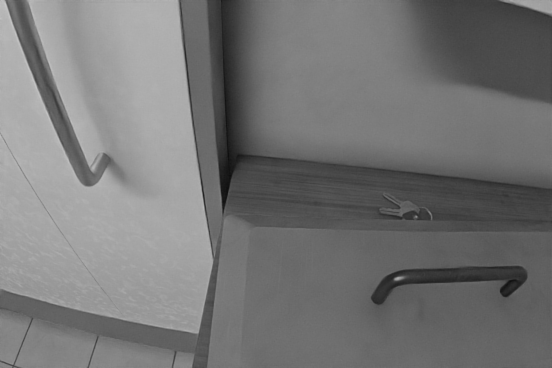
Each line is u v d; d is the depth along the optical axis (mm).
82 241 605
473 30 312
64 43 310
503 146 415
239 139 457
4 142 426
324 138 442
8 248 688
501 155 427
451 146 428
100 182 469
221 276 253
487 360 199
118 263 651
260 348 207
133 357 1083
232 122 437
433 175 462
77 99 363
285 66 373
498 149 420
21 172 472
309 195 428
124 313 878
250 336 212
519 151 417
